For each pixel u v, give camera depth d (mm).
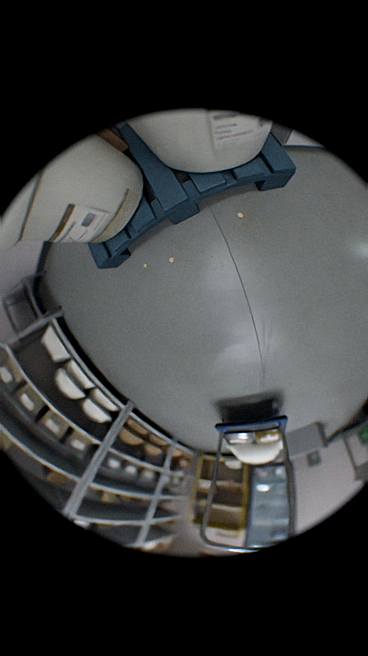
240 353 595
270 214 289
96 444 831
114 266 461
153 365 773
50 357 747
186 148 91
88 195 112
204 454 2099
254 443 747
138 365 812
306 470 954
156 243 422
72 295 646
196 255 424
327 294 363
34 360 651
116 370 930
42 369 710
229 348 594
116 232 284
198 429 1212
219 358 635
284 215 275
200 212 337
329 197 163
